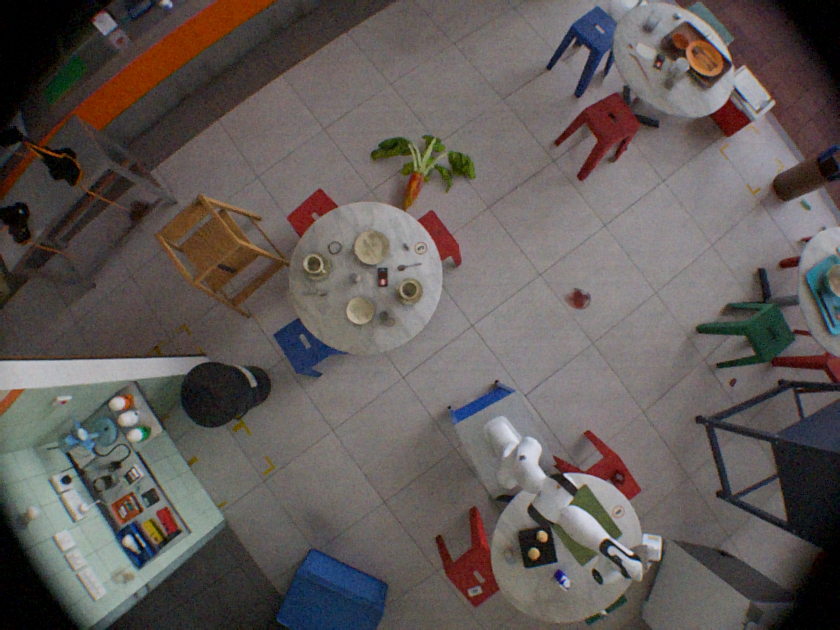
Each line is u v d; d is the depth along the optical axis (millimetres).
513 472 1695
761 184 2905
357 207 2125
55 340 2808
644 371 2792
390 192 2894
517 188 2896
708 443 2749
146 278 2845
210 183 2901
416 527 2709
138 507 1882
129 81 2494
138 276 2846
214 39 2675
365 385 2785
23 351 2801
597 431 2759
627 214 2882
